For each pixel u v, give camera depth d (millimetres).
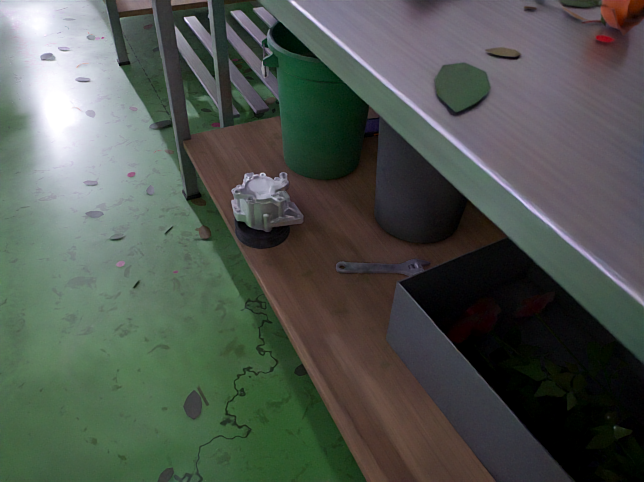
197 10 2660
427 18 480
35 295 1332
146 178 1685
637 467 795
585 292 278
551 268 295
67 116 1919
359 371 979
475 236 1256
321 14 476
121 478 1024
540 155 331
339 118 1258
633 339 260
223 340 1259
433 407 934
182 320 1296
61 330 1260
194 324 1289
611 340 1022
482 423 828
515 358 894
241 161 1429
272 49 1192
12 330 1255
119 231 1508
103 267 1408
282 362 1223
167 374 1188
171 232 1514
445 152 351
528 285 1146
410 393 952
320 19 468
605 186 311
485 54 432
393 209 1188
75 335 1252
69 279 1373
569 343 1041
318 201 1323
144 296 1344
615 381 984
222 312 1318
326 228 1254
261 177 1178
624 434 808
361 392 949
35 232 1490
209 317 1306
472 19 483
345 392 947
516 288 1138
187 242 1488
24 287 1348
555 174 317
